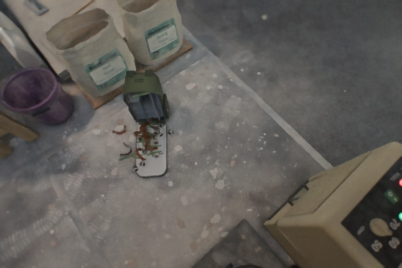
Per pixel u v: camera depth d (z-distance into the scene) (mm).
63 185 1235
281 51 1630
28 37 1629
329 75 1557
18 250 1113
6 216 1171
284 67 1575
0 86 1297
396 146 671
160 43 1392
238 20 1739
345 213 593
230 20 1737
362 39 1689
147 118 1356
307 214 702
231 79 1523
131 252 1118
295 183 1264
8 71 1513
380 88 1524
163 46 1425
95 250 1117
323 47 1652
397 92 1514
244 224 1153
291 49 1639
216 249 1107
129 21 1198
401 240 569
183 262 1106
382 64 1602
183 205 1208
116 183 1245
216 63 1571
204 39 1658
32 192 1218
